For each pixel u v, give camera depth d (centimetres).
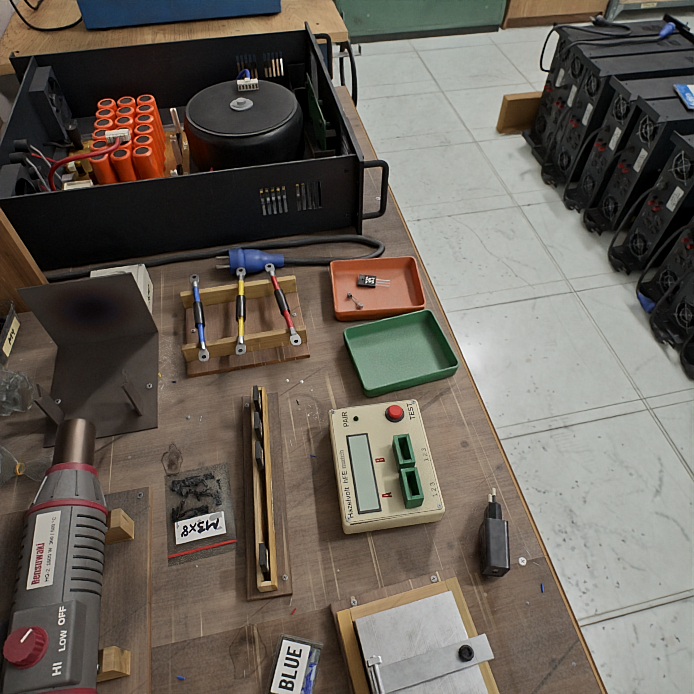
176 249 81.9
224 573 53.3
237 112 87.5
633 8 326.6
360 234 84.3
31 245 75.6
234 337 67.7
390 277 79.0
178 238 80.3
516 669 48.2
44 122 94.9
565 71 210.3
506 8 313.5
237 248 77.3
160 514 57.0
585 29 204.1
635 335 173.4
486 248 199.3
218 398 66.2
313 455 61.2
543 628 50.3
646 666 115.1
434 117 257.9
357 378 68.1
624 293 185.2
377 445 58.1
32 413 64.7
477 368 165.0
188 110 87.7
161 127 96.9
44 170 87.1
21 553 45.6
